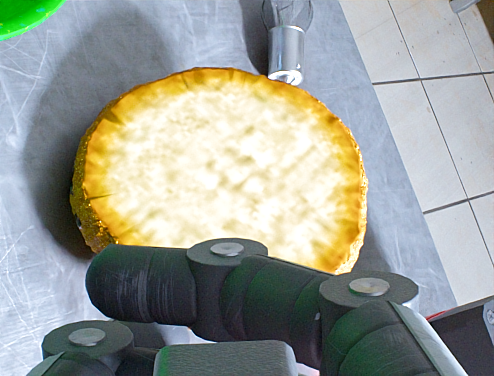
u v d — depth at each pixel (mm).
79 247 320
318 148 332
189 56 388
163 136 323
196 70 341
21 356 290
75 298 311
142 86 333
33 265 305
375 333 150
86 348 198
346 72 457
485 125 2383
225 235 307
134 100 329
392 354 142
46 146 325
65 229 318
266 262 182
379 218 435
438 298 444
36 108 327
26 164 317
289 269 177
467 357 365
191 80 338
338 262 309
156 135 323
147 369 196
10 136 316
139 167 315
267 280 177
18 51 330
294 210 317
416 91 2218
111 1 369
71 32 350
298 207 318
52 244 313
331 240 313
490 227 2231
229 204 313
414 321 154
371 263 420
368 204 433
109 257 192
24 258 304
